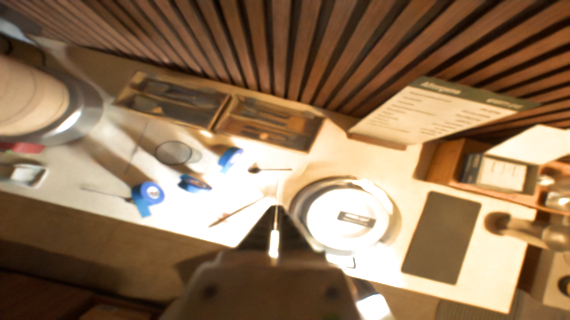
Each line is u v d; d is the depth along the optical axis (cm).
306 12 27.4
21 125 44.0
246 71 49.6
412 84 33.3
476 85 35.0
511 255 58.0
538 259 57.3
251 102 53.3
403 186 59.3
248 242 11.7
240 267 8.1
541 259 56.7
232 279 7.5
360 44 30.9
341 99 52.1
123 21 41.0
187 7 32.3
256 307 6.5
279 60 41.0
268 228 13.4
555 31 22.0
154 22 38.6
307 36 32.0
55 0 40.4
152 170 56.2
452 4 21.7
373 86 42.0
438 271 55.9
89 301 116.4
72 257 130.1
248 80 54.7
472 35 24.7
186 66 56.1
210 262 134.0
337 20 27.5
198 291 7.0
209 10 31.7
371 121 49.8
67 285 125.3
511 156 47.1
